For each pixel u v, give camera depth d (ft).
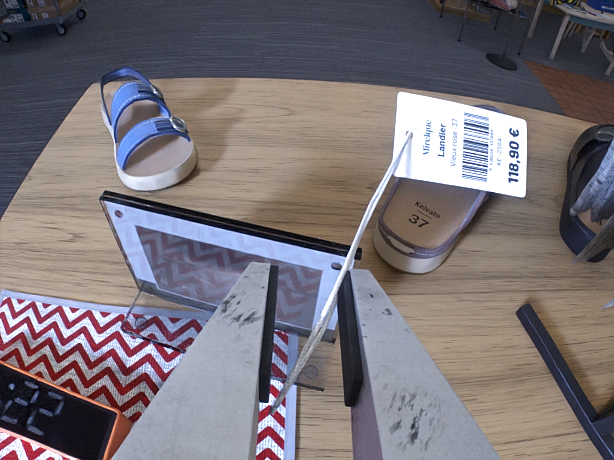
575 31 12.094
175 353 0.921
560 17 13.259
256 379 0.208
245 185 1.321
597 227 1.159
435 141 0.432
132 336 0.938
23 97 6.569
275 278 0.301
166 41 8.015
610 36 12.613
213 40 8.012
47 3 8.075
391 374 0.219
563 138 1.691
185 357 0.216
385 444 0.175
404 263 1.080
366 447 0.201
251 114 1.593
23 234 1.128
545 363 0.940
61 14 8.358
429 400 0.201
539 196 1.386
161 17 9.138
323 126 1.561
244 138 1.486
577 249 1.174
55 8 8.191
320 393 0.889
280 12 9.334
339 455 0.793
